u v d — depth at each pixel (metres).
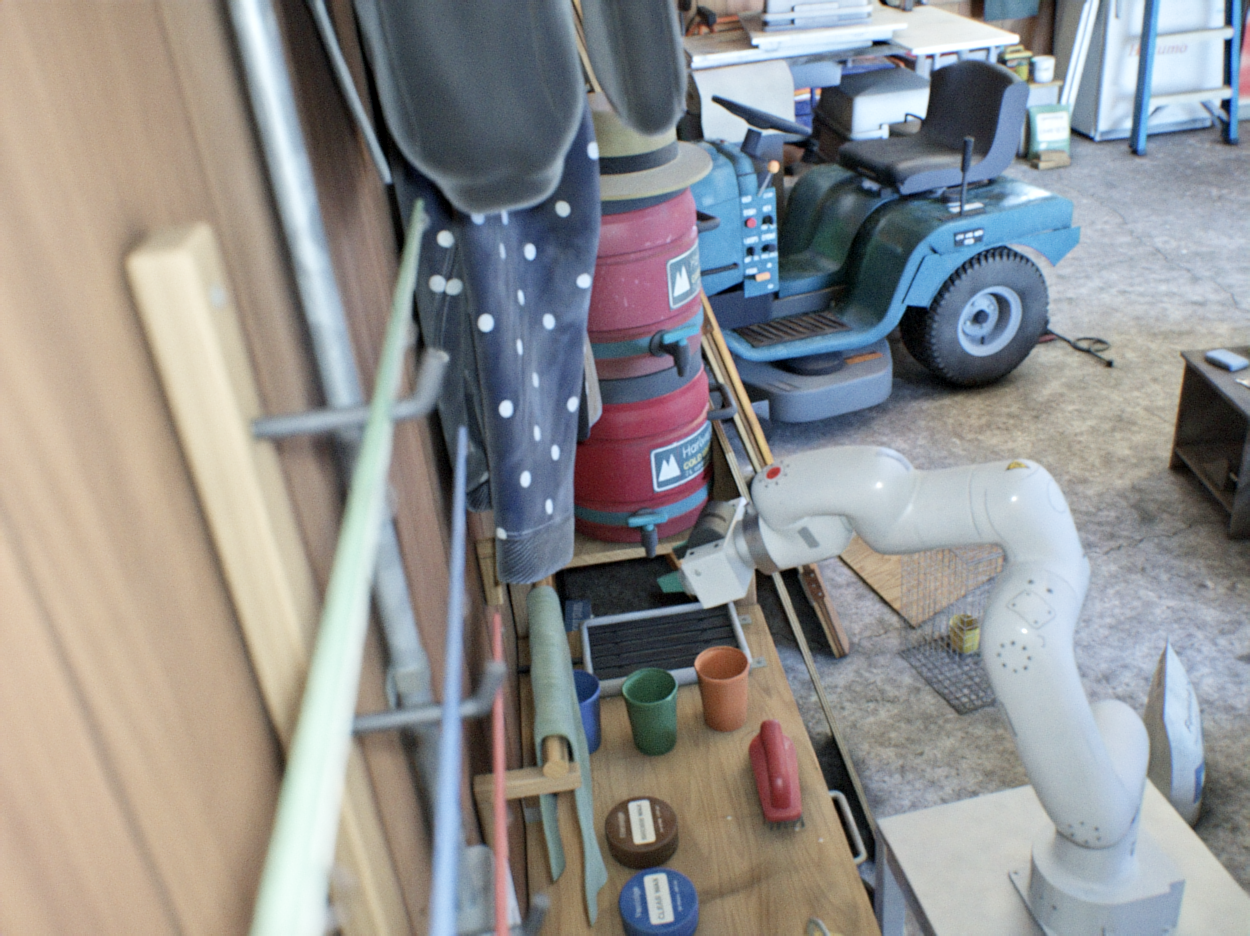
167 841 0.307
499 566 1.090
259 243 0.504
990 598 1.055
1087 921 1.206
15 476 0.251
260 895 0.378
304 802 0.205
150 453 0.335
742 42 4.741
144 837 0.293
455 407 1.075
